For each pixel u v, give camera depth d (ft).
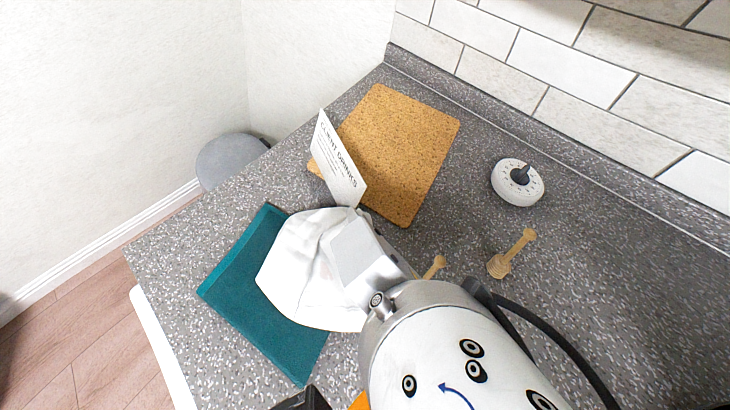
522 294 1.200
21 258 3.197
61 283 3.654
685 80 1.199
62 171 3.147
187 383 1.055
